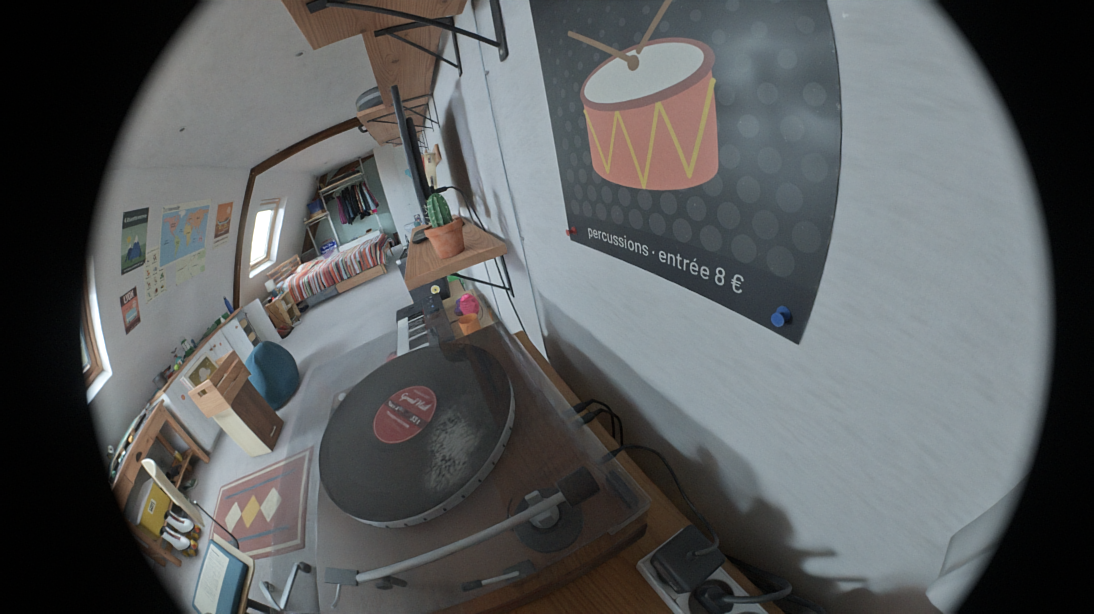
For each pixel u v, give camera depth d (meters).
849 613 0.069
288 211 3.477
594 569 0.204
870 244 0.070
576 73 0.174
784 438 0.142
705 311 0.177
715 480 0.228
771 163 0.096
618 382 0.349
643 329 0.254
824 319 0.101
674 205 0.162
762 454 0.164
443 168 1.113
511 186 0.413
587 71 0.163
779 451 0.148
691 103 0.115
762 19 0.056
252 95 0.743
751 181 0.110
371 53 0.341
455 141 0.676
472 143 0.523
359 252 3.646
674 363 0.230
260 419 1.099
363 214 5.280
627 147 0.173
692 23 0.083
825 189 0.079
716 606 0.115
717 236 0.144
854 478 0.093
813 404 0.117
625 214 0.209
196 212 1.038
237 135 1.010
